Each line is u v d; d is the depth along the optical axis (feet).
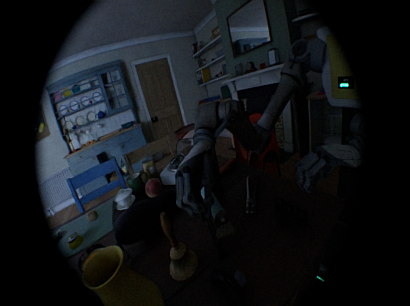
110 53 9.488
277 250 1.121
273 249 1.141
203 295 0.996
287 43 5.722
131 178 2.641
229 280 1.012
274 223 1.350
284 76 1.993
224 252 1.115
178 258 1.137
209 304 0.932
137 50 10.372
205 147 1.145
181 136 1.616
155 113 11.735
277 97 2.029
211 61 10.945
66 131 7.801
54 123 8.285
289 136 7.019
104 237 1.825
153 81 11.342
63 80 7.625
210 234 1.442
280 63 6.315
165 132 12.397
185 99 12.885
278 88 2.043
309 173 1.055
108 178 9.975
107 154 10.207
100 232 1.920
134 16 7.395
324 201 1.344
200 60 12.472
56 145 8.512
